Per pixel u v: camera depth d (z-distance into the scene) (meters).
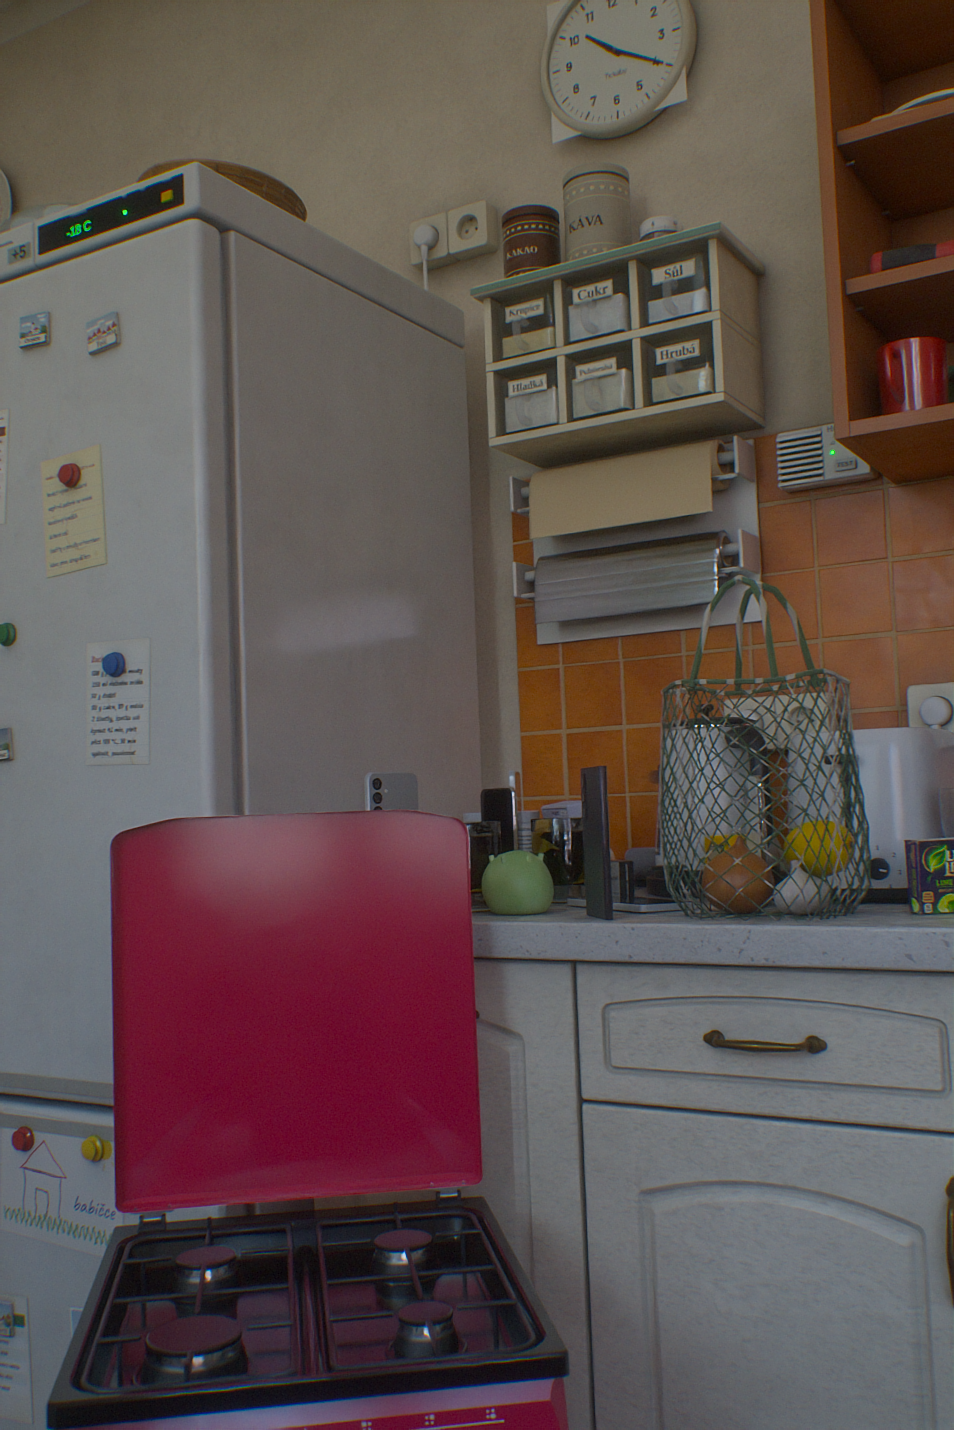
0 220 2.753
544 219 1.974
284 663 1.647
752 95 1.933
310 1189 1.340
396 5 2.269
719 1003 1.300
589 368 1.865
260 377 1.645
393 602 1.860
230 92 2.456
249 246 1.644
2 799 1.693
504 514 2.118
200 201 1.573
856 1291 1.220
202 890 1.356
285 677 1.646
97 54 2.643
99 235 1.650
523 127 2.130
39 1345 1.619
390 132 2.265
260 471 1.633
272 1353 1.059
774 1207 1.262
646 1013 1.337
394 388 1.899
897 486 1.798
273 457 1.656
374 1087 1.361
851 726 1.356
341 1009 1.364
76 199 2.657
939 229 1.772
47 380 1.682
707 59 1.971
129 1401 0.921
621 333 1.843
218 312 1.586
